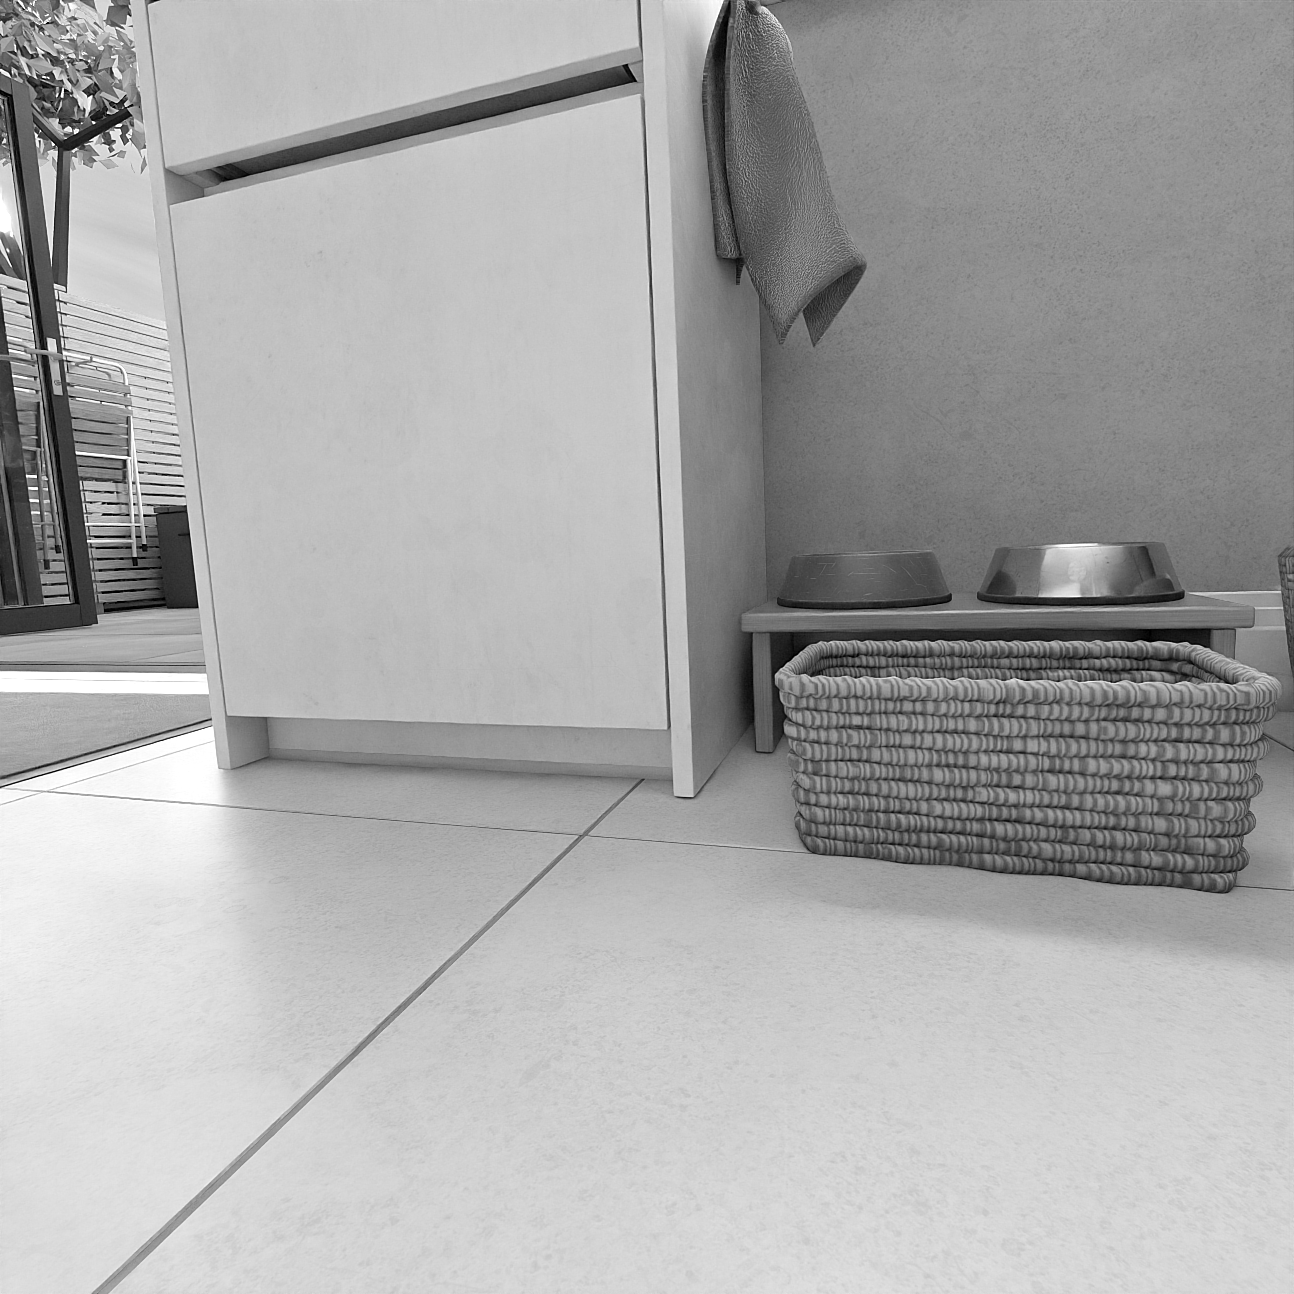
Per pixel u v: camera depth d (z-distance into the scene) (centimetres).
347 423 73.5
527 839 60.3
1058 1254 23.7
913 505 100.2
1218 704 43.9
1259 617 89.2
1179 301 88.6
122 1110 31.9
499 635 71.6
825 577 80.7
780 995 38.1
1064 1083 31.1
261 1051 35.4
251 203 73.5
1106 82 87.9
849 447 101.7
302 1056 35.0
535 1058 34.2
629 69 65.7
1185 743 45.2
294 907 50.2
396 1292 23.5
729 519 82.5
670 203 61.7
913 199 95.5
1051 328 92.8
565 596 69.0
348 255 71.1
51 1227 26.3
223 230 74.9
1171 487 91.2
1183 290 88.3
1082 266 91.0
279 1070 34.1
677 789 68.2
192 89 73.9
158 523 420.2
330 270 71.9
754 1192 26.6
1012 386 94.9
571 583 68.7
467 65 65.3
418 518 72.5
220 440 78.4
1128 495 92.7
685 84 66.0
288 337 74.3
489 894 50.8
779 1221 25.4
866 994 37.8
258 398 76.3
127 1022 38.1
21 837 65.7
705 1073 32.7
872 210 97.1
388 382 71.6
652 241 62.5
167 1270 24.5
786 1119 29.9
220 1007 39.1
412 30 66.3
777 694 84.4
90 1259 25.0
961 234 94.4
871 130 95.9
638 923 46.0
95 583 398.7
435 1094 32.1
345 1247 25.1
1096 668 62.7
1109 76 87.7
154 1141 30.1
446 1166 28.3
